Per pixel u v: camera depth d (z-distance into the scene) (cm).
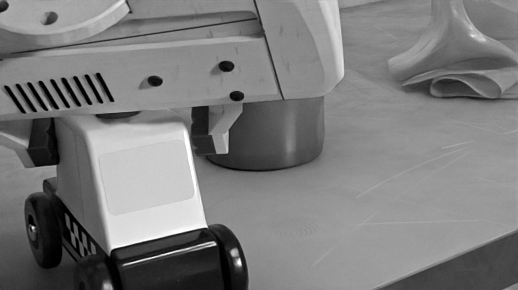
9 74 34.7
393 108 68.9
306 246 46.2
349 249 45.7
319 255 45.2
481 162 57.0
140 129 38.2
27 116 36.8
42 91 35.5
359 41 91.6
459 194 52.1
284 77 35.0
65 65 34.3
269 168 56.7
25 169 58.8
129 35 33.4
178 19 32.8
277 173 56.4
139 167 37.9
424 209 50.2
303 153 57.2
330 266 44.0
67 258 46.0
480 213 49.5
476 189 52.8
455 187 53.2
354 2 111.0
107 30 33.2
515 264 47.8
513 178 54.3
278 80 35.2
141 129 38.2
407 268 43.5
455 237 46.7
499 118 65.5
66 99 35.9
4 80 34.9
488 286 46.8
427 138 61.8
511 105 68.4
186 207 38.7
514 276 48.0
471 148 59.6
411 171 55.9
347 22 101.0
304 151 57.2
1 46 33.8
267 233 47.9
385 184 54.0
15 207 52.7
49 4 31.6
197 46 33.6
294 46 33.6
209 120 39.8
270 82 35.3
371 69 80.5
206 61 34.2
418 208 50.4
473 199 51.4
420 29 95.9
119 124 38.3
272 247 46.2
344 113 68.1
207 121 40.0
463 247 45.6
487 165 56.5
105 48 33.8
